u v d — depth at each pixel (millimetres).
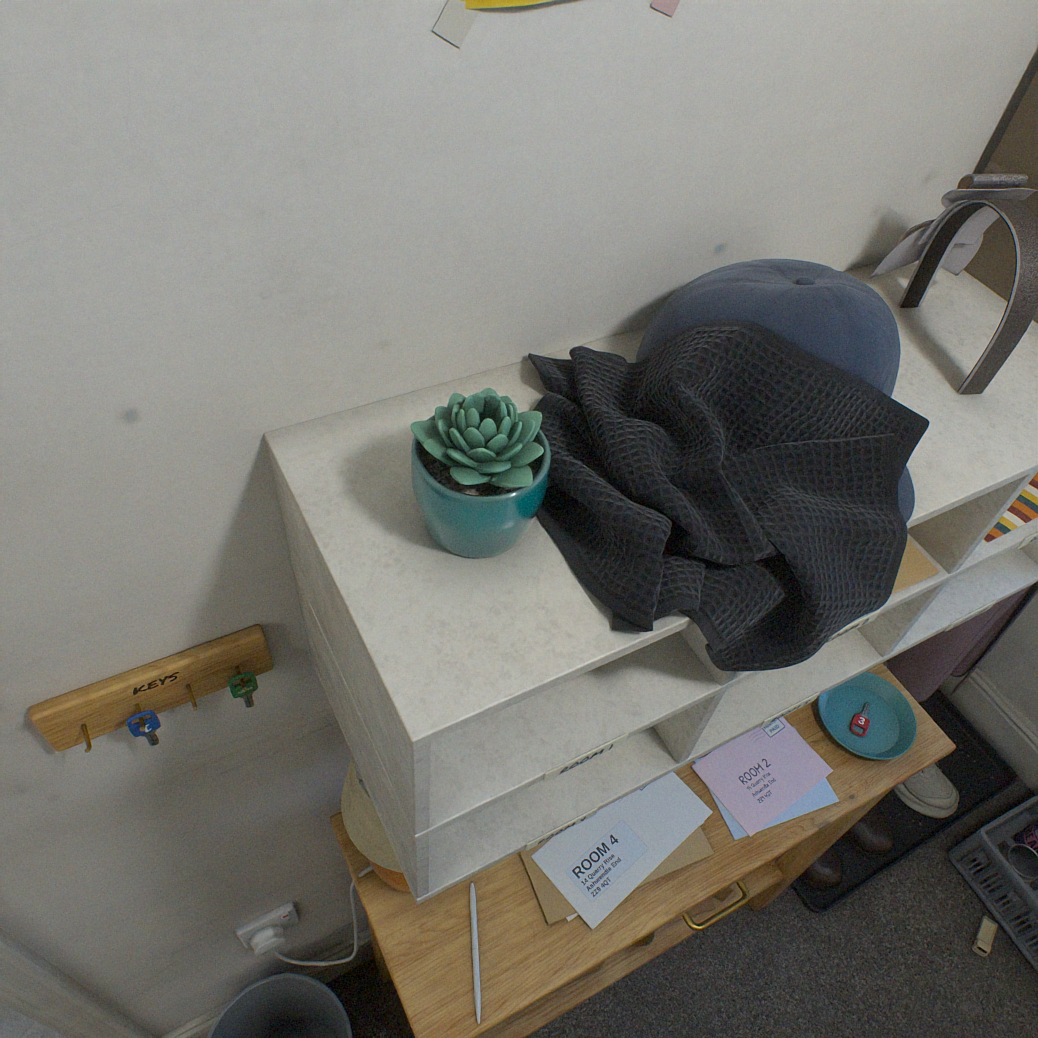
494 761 604
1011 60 691
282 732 902
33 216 418
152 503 587
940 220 693
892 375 586
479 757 605
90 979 1126
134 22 380
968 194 660
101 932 1039
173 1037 1451
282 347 546
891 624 840
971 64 671
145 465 560
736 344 551
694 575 521
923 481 619
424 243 541
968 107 708
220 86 416
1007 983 1763
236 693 752
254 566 687
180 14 386
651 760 772
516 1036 1433
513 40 473
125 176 425
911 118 683
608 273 642
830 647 870
